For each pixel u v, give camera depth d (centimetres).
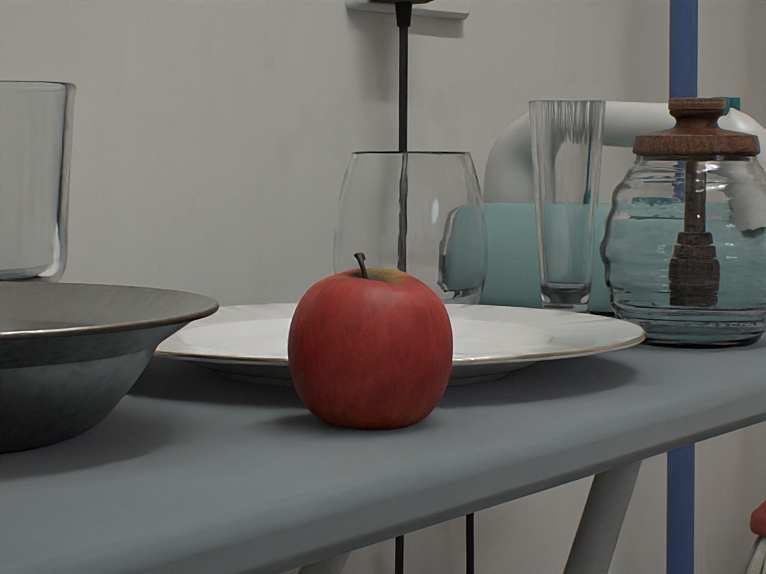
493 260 123.3
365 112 126.4
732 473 180.0
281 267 119.5
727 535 179.7
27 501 57.9
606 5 154.2
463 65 136.4
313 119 121.5
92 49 104.2
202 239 112.8
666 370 90.5
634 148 101.2
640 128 120.8
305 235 121.4
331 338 70.0
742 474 182.0
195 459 65.4
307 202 121.4
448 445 68.5
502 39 140.7
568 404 79.0
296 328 71.4
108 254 106.1
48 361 63.2
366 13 125.9
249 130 116.1
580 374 88.9
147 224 108.7
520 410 77.2
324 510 59.3
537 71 145.3
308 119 121.1
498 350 91.3
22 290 80.1
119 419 74.6
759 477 185.5
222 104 113.8
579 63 150.9
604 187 155.4
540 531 149.2
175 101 110.2
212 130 113.1
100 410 67.9
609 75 155.2
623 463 76.7
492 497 67.8
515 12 142.1
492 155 127.4
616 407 78.1
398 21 125.4
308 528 58.5
